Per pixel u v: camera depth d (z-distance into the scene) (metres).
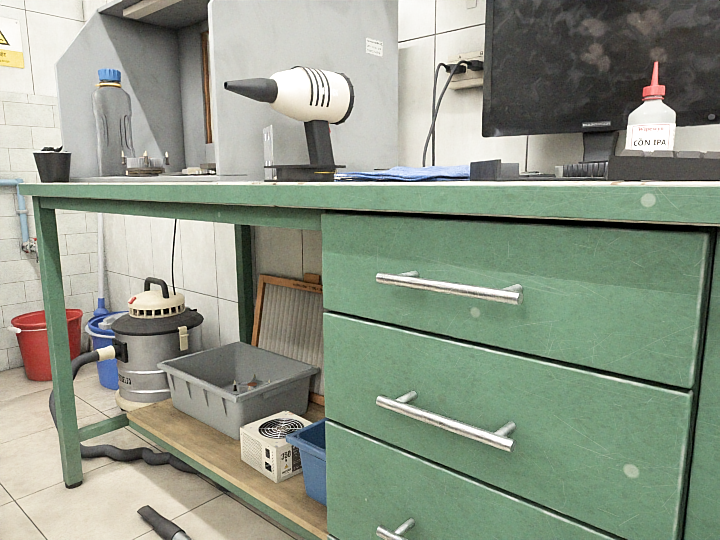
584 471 0.492
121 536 1.311
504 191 0.493
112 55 1.483
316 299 1.692
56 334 1.439
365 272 0.639
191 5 1.388
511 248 0.510
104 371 2.230
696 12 0.857
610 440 0.472
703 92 0.866
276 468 1.218
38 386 2.275
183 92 1.633
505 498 0.552
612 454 0.472
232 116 0.971
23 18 2.375
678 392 0.432
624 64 0.931
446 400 0.585
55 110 2.507
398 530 0.620
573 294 0.477
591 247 0.461
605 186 0.434
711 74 0.856
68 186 1.168
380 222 0.613
